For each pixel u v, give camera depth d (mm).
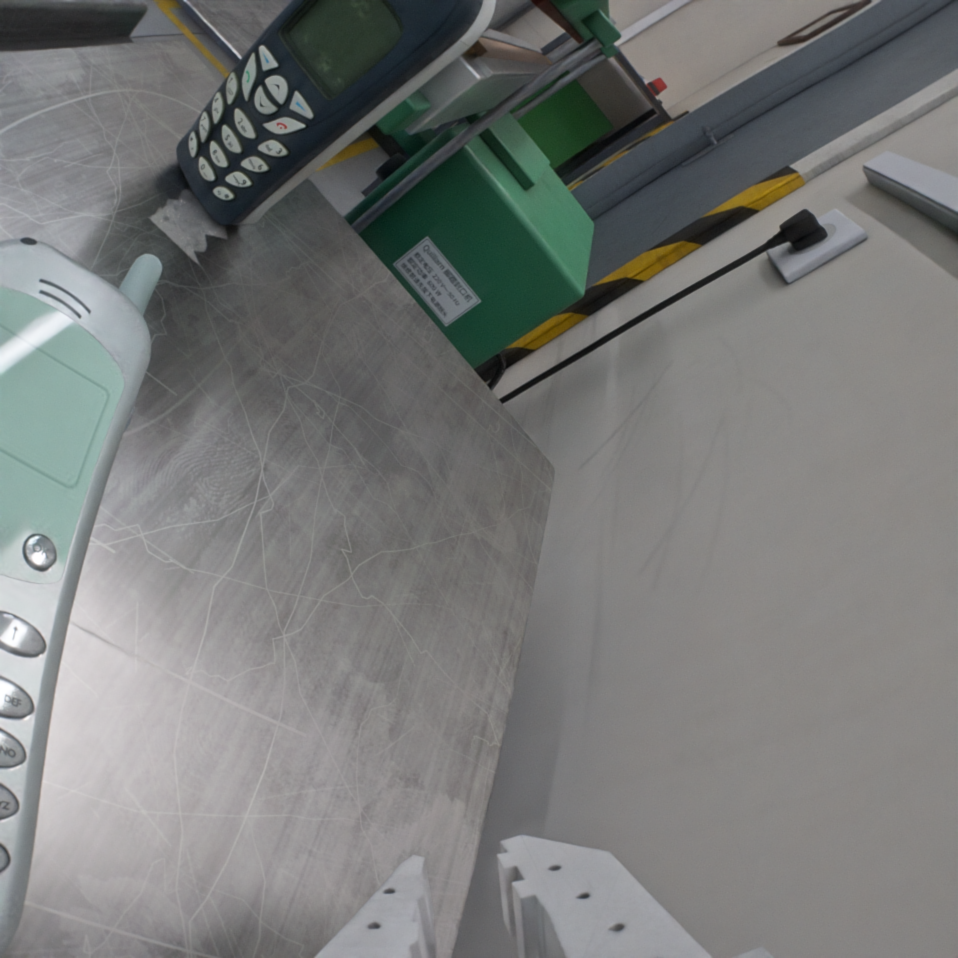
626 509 405
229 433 166
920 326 317
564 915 73
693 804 215
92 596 115
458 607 209
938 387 275
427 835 153
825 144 629
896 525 242
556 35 2007
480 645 208
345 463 198
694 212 1155
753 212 645
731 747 224
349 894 126
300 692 146
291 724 140
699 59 1941
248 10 339
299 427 188
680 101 2037
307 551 169
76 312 114
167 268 171
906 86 900
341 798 139
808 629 240
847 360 350
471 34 153
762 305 480
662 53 1962
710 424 409
